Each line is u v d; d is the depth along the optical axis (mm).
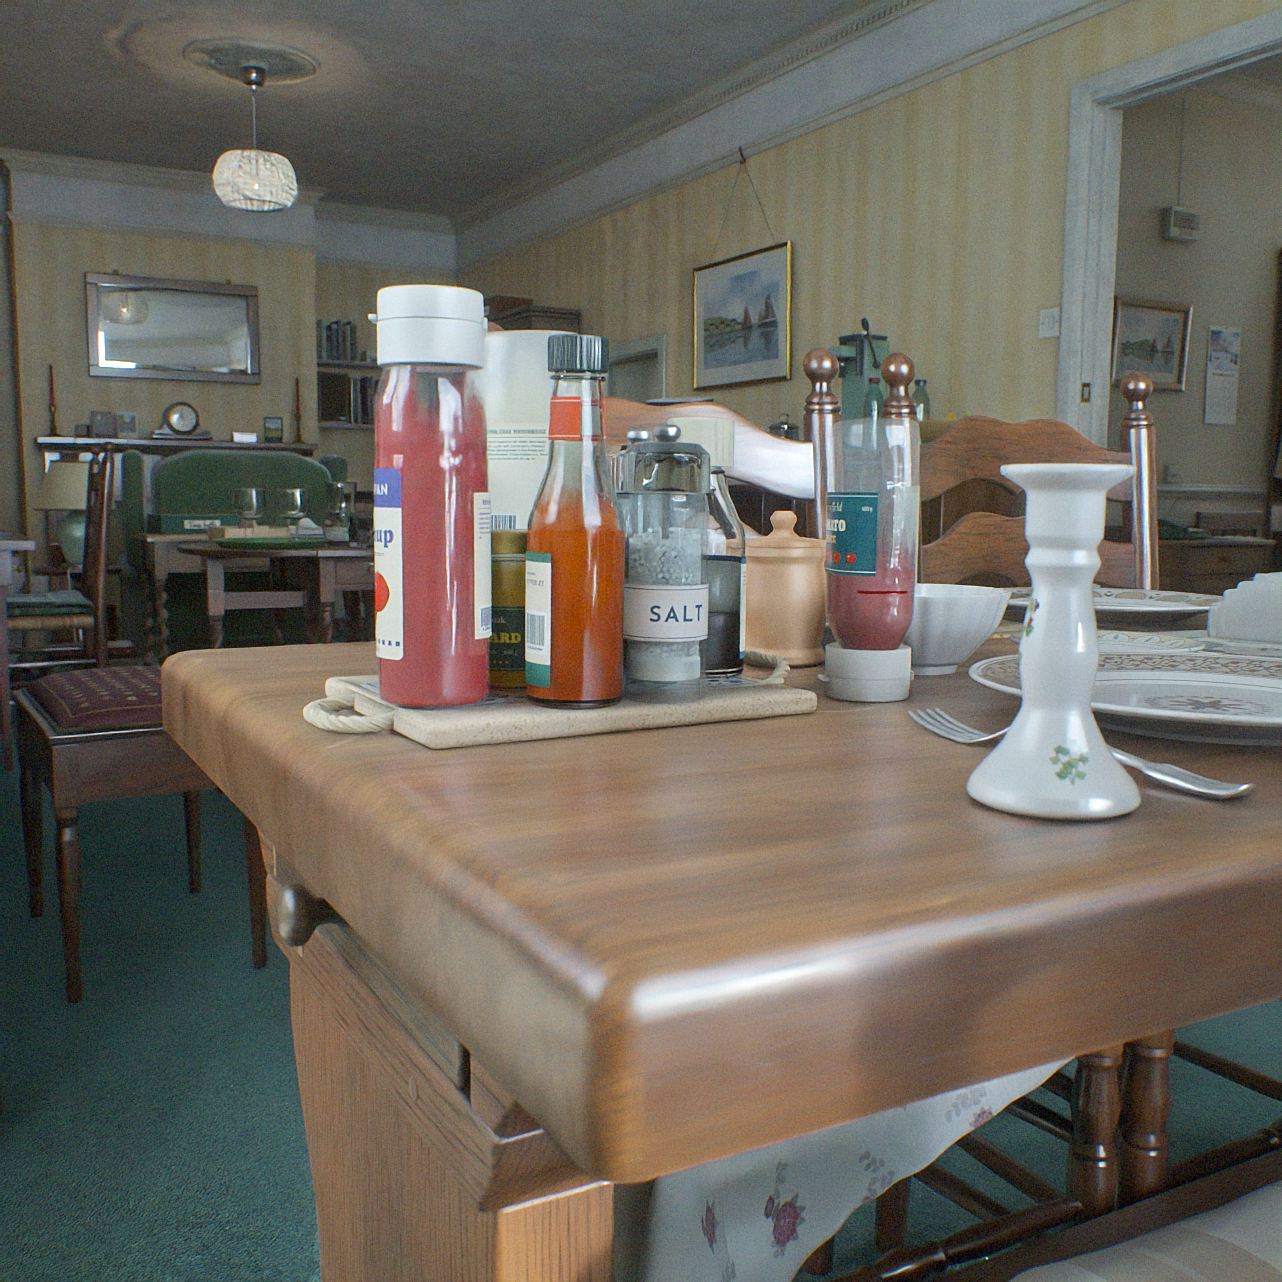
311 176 7148
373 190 7466
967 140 4217
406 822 503
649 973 352
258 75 5208
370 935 528
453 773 572
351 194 7572
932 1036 399
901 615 768
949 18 4264
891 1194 1474
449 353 642
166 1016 2145
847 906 395
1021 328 4048
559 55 5141
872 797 534
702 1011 355
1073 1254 1026
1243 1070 1519
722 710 704
